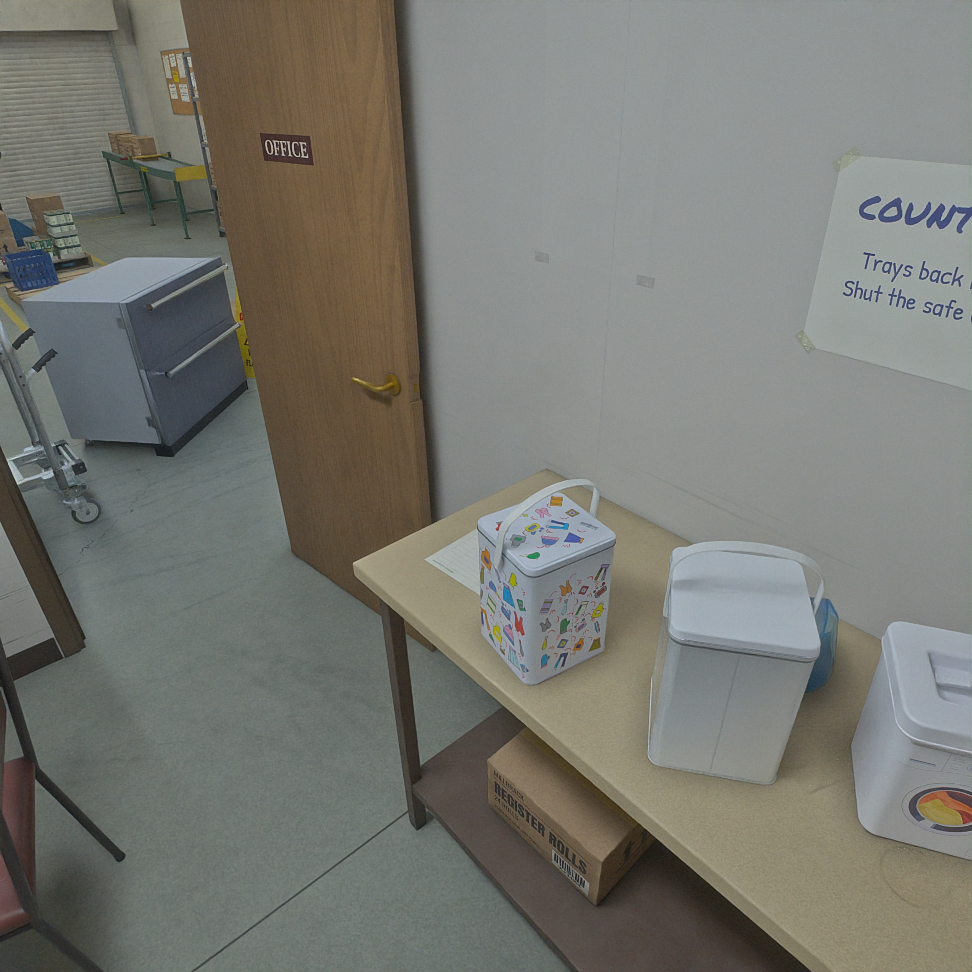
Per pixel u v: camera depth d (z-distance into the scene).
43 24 8.963
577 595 1.047
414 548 1.414
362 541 2.402
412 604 1.266
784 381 1.138
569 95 1.253
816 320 1.059
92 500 3.092
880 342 0.998
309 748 2.061
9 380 3.010
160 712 2.186
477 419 1.849
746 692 0.853
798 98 0.962
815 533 1.197
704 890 1.485
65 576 2.794
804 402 1.125
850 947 0.754
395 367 1.861
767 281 1.098
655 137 1.154
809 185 0.995
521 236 1.477
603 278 1.350
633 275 1.293
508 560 1.014
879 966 0.736
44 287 6.271
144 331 3.339
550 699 1.070
